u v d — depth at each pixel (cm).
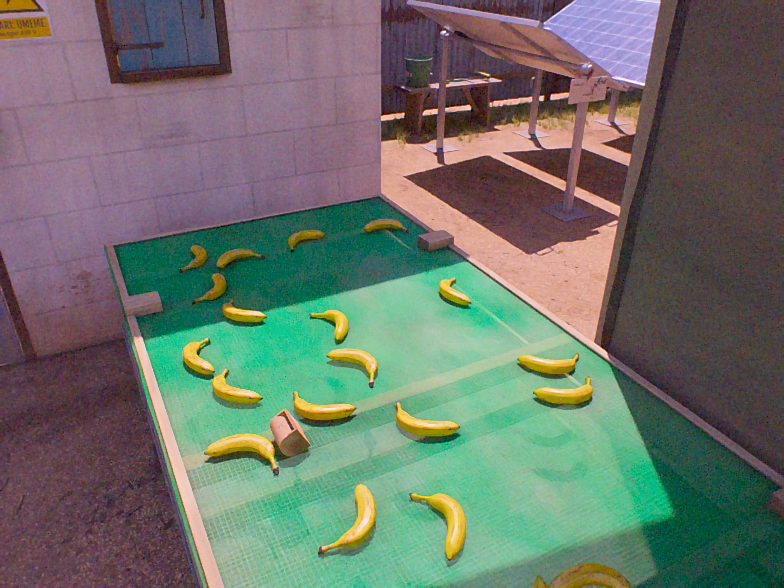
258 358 174.7
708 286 147.5
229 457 141.0
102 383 278.6
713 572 116.1
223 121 286.2
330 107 307.6
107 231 283.4
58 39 241.9
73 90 252.1
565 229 429.9
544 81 759.7
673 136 147.0
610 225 436.7
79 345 300.9
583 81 405.8
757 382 141.6
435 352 177.7
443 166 545.1
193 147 285.0
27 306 281.2
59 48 243.4
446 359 174.7
